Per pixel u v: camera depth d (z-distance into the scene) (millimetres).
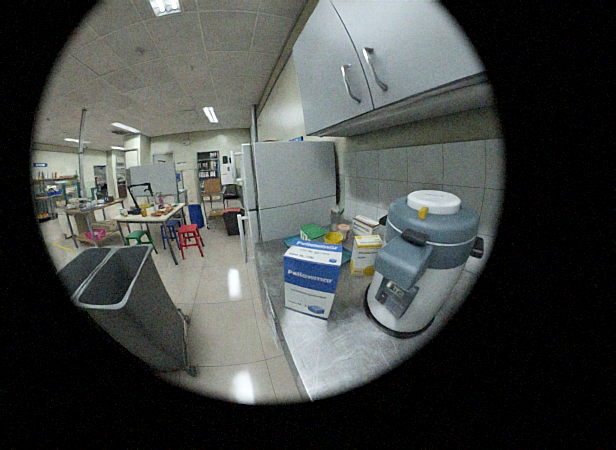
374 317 151
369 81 270
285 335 173
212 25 904
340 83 378
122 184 5329
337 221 646
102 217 2297
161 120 3106
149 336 180
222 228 2578
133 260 492
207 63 1500
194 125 4140
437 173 262
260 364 324
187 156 4784
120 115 2064
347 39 286
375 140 538
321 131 565
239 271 1347
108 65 780
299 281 233
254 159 702
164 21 662
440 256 83
